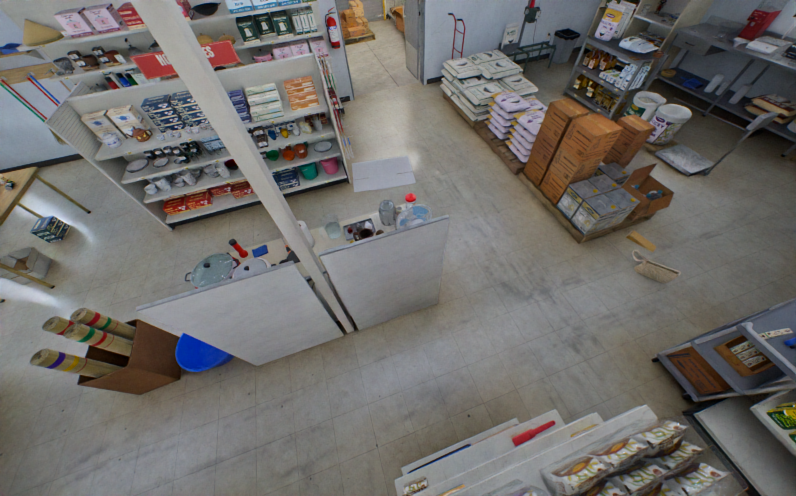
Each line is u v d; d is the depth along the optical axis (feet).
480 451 4.439
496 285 9.350
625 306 8.682
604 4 17.907
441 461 4.390
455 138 14.546
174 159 10.254
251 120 9.666
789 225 10.169
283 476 6.640
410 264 6.514
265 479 6.624
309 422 7.273
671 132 12.377
